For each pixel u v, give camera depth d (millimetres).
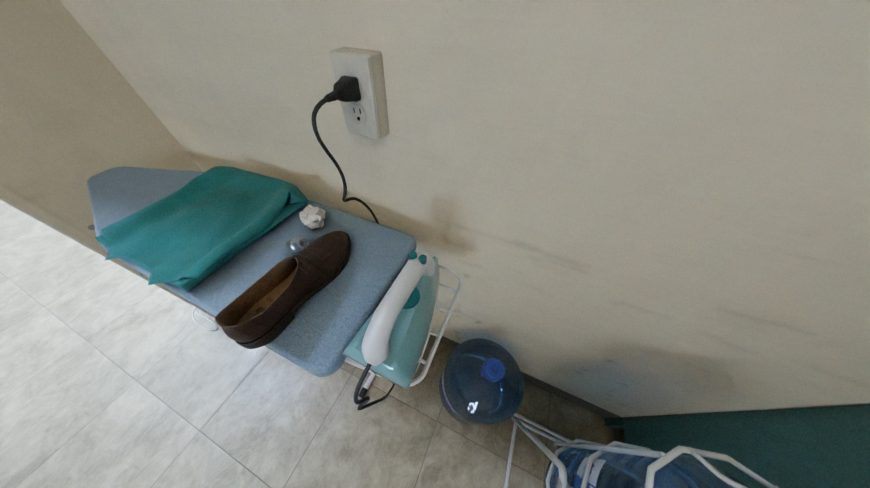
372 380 1066
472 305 774
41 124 576
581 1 229
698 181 292
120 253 438
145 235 471
